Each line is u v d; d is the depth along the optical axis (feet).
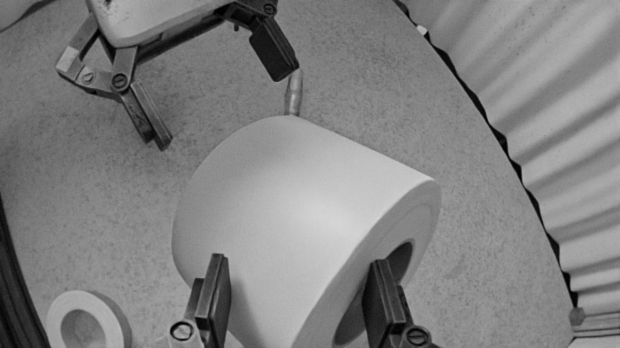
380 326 0.410
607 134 1.436
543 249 2.104
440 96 2.281
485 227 2.015
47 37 1.701
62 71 0.491
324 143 0.611
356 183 0.509
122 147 1.629
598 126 1.517
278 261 0.470
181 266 0.633
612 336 1.535
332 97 2.037
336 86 2.072
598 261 1.733
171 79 1.824
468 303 1.809
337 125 1.979
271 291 0.463
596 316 1.770
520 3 1.638
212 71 1.903
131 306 1.389
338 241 0.448
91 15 0.516
